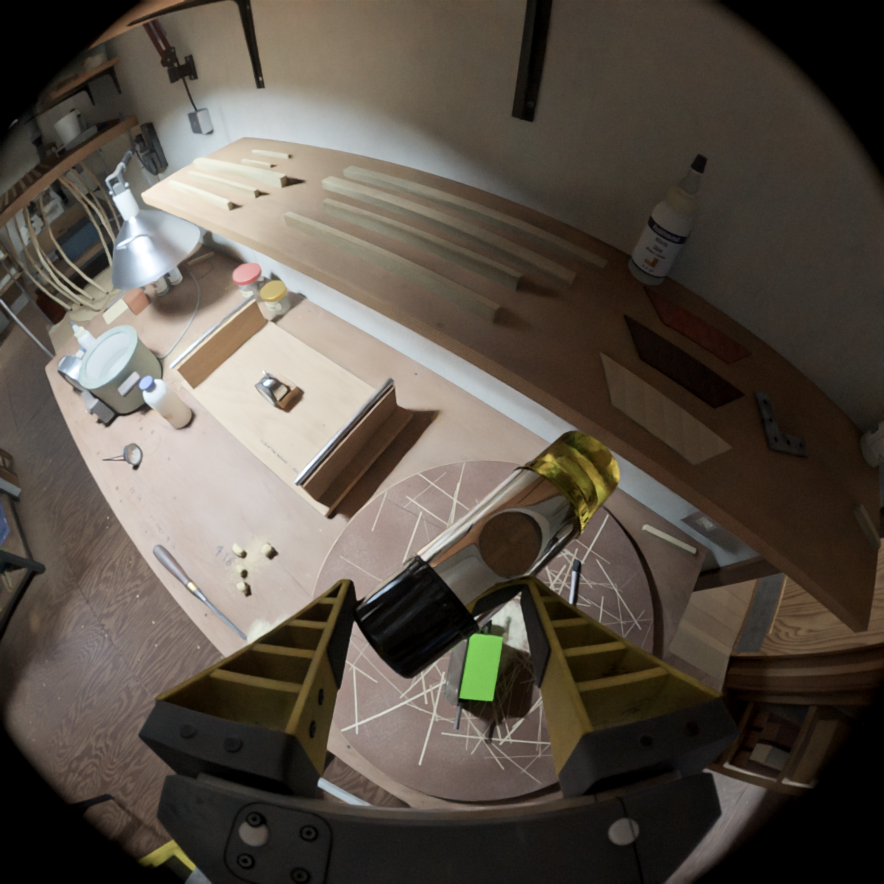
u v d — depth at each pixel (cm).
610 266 34.2
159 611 129.9
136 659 118.0
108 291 118.7
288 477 66.2
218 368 77.6
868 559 19.3
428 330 29.8
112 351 71.4
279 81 40.1
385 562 59.4
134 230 59.5
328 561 58.8
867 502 22.1
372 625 10.7
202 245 104.4
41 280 108.0
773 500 22.6
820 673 68.4
